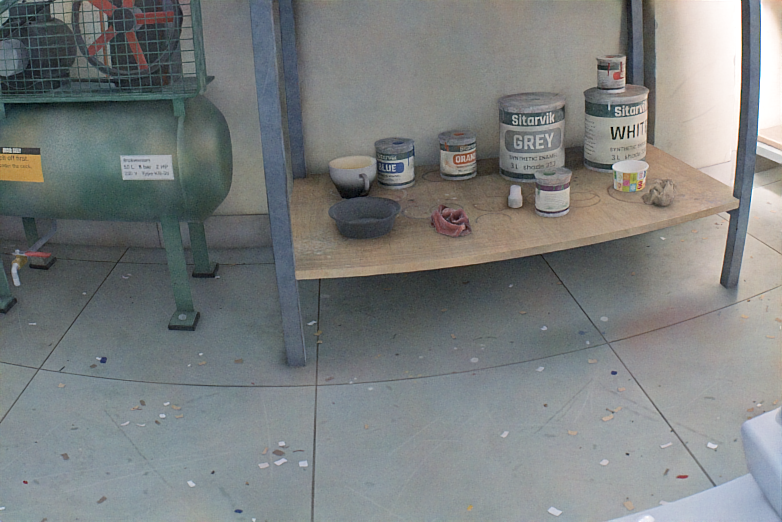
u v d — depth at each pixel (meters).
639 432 0.696
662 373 0.834
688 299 1.057
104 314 1.229
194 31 1.167
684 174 1.262
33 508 0.571
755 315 0.913
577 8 1.641
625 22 1.644
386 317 1.216
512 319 1.141
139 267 1.501
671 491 0.541
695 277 1.140
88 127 1.214
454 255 1.050
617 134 1.361
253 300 1.325
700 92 1.574
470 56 1.641
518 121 1.400
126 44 1.170
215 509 0.635
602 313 1.093
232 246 1.641
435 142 1.648
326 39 1.635
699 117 1.576
